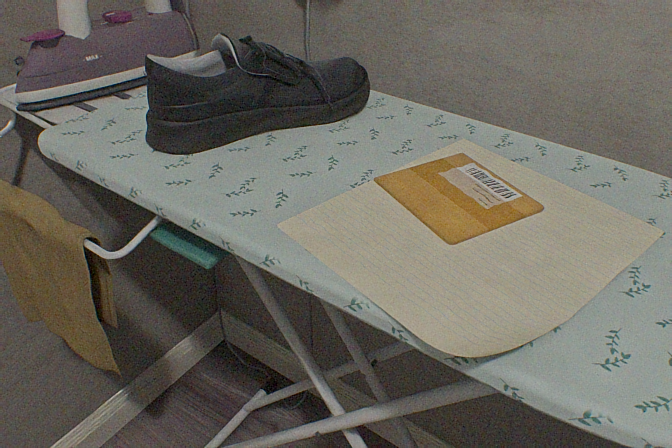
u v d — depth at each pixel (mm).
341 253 454
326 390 781
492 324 393
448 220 493
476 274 437
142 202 530
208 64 610
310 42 851
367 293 415
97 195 983
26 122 822
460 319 396
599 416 338
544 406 353
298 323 1273
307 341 1289
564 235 485
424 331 386
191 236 559
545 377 357
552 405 349
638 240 484
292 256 449
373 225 487
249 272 734
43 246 592
